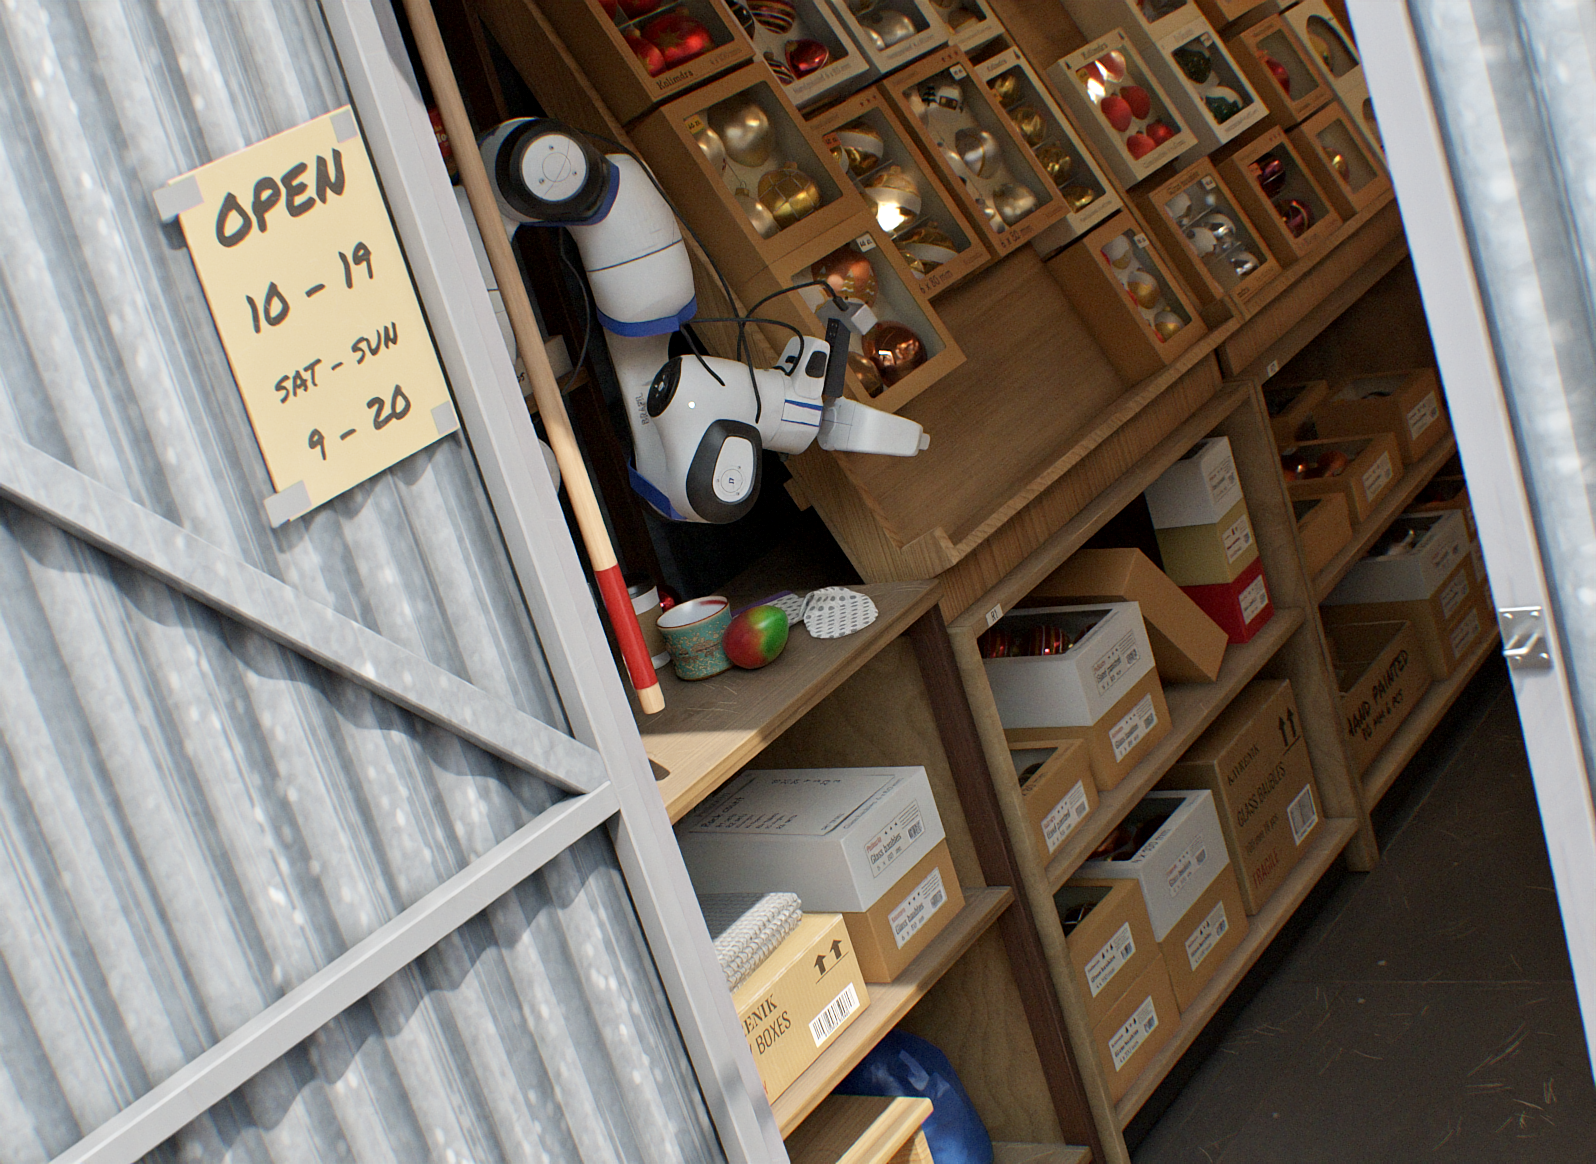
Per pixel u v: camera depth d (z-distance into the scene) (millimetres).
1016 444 3534
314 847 2246
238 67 2189
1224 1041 3719
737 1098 2568
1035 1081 3438
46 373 2053
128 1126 2042
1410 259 4551
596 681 2443
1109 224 3756
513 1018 2394
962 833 3327
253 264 2193
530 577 2403
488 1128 2368
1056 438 3598
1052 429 3600
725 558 4076
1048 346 3670
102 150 2087
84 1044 2060
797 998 2967
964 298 3586
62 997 2047
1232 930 3760
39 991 2036
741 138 3266
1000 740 3242
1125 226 3782
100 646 2084
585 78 3162
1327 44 4419
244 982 2177
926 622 3167
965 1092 3354
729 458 2902
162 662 2133
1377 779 4137
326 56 2270
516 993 2404
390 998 2303
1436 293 1881
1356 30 1829
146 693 2107
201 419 2157
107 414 2090
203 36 2171
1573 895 2026
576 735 2457
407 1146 2297
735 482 2909
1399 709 4267
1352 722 4138
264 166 2203
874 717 3324
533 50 3170
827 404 3027
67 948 2043
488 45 3736
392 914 2294
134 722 2105
